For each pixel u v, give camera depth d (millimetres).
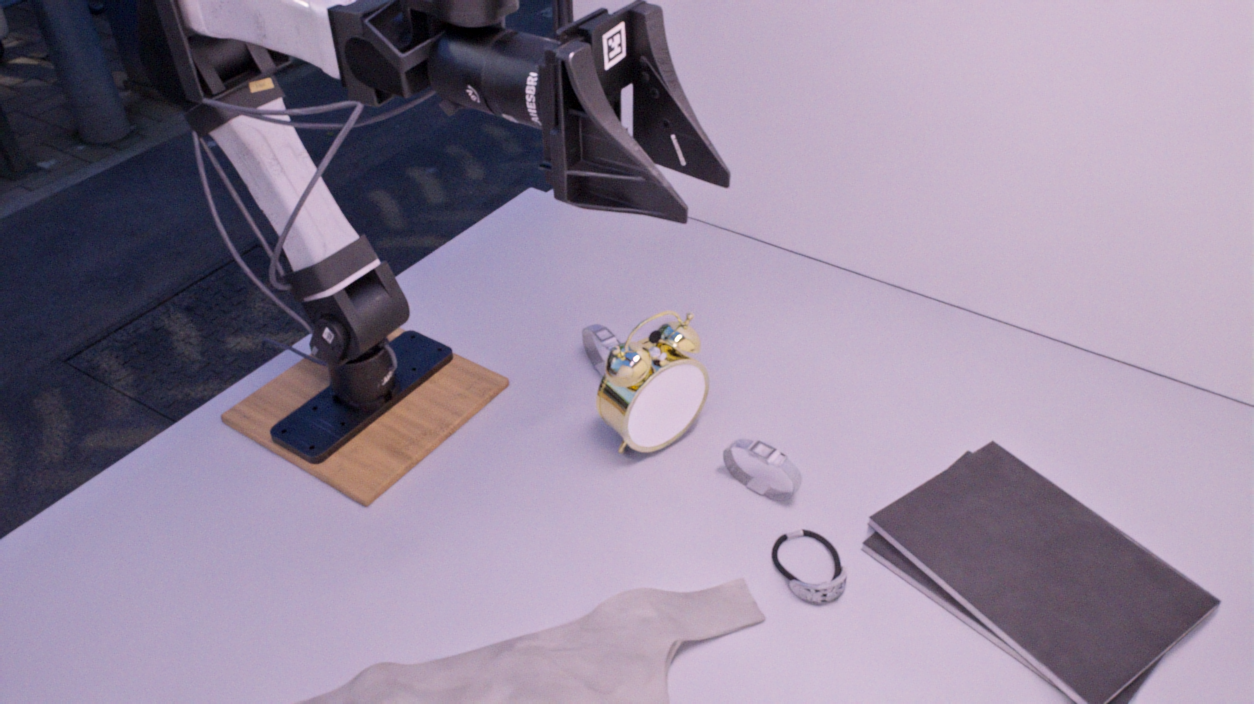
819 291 1162
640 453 950
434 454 951
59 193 2830
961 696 743
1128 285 1006
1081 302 1045
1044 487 886
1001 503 871
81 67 2932
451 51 636
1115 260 1000
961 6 954
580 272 1197
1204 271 955
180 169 2940
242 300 2408
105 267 2525
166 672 763
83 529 879
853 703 739
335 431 946
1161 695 742
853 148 1104
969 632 787
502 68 617
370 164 2957
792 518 883
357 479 909
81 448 2000
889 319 1118
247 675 761
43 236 2646
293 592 823
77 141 3094
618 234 1266
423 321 1121
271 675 761
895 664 765
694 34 1145
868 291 1161
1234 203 907
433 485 919
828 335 1095
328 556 853
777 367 1051
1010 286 1083
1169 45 869
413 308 1141
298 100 3322
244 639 787
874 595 816
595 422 985
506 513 890
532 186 2844
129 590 826
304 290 888
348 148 3041
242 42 830
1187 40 859
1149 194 946
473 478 925
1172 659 766
